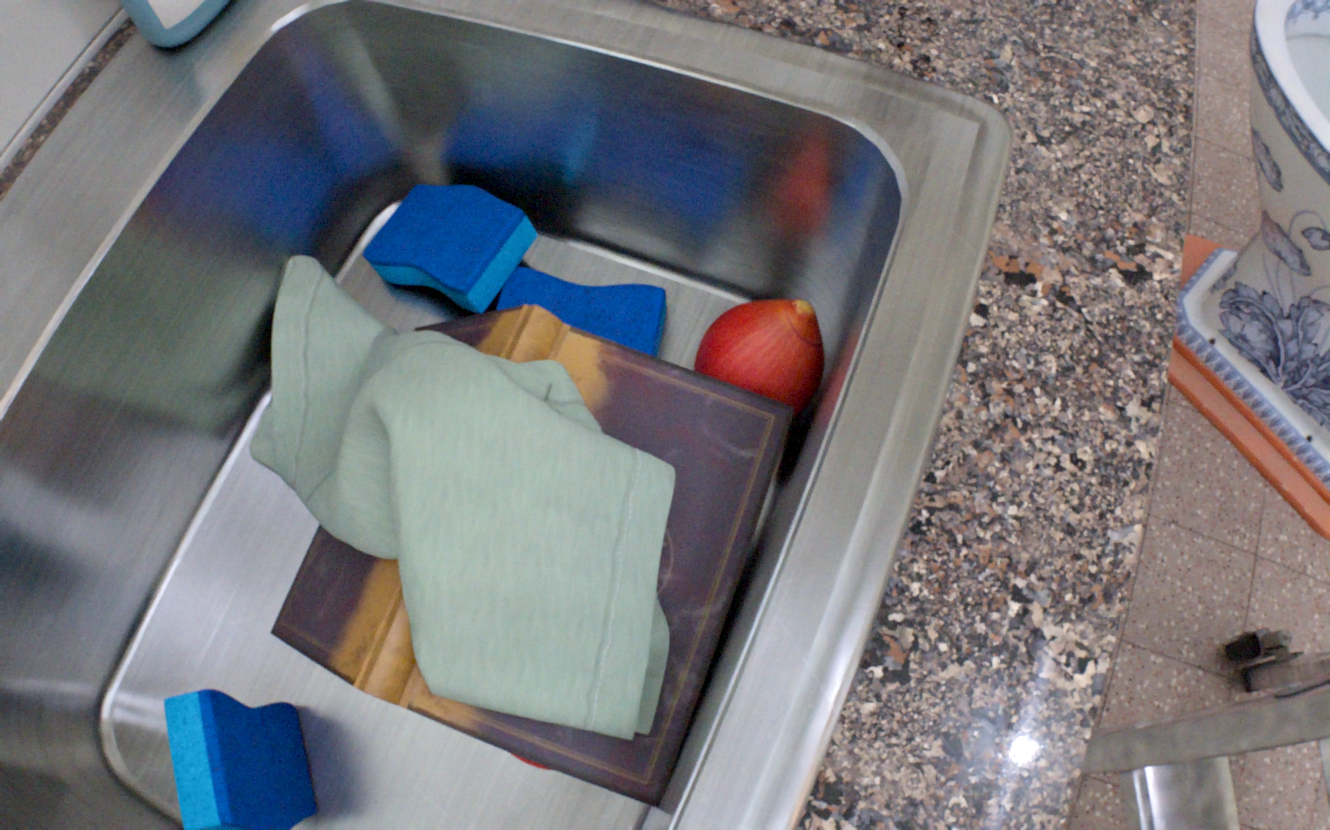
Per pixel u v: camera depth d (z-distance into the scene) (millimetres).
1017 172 365
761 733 275
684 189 474
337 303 526
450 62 458
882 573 294
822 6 413
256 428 511
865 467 311
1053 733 270
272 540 490
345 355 518
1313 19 877
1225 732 484
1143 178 361
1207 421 1217
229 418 505
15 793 338
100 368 396
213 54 425
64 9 416
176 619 472
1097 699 273
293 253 515
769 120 402
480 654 353
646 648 367
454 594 350
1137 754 555
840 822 264
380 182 563
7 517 360
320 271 526
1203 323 1195
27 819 322
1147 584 1124
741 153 430
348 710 448
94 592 430
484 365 388
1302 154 786
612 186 499
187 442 475
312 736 442
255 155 455
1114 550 294
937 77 390
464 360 391
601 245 556
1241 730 472
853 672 282
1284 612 1085
